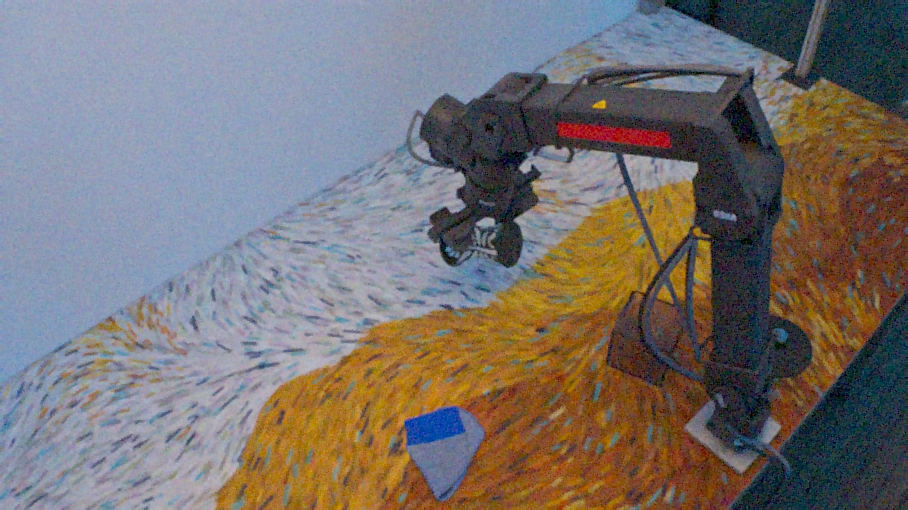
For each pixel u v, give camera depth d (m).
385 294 1.062
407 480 0.858
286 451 0.894
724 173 0.590
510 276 1.071
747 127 0.642
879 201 1.132
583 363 0.958
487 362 0.969
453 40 1.248
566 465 0.859
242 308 1.059
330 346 1.003
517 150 0.744
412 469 0.868
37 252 0.923
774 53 2.781
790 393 0.902
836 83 2.624
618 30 1.531
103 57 0.848
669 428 0.883
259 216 1.165
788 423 0.873
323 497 0.849
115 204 0.970
